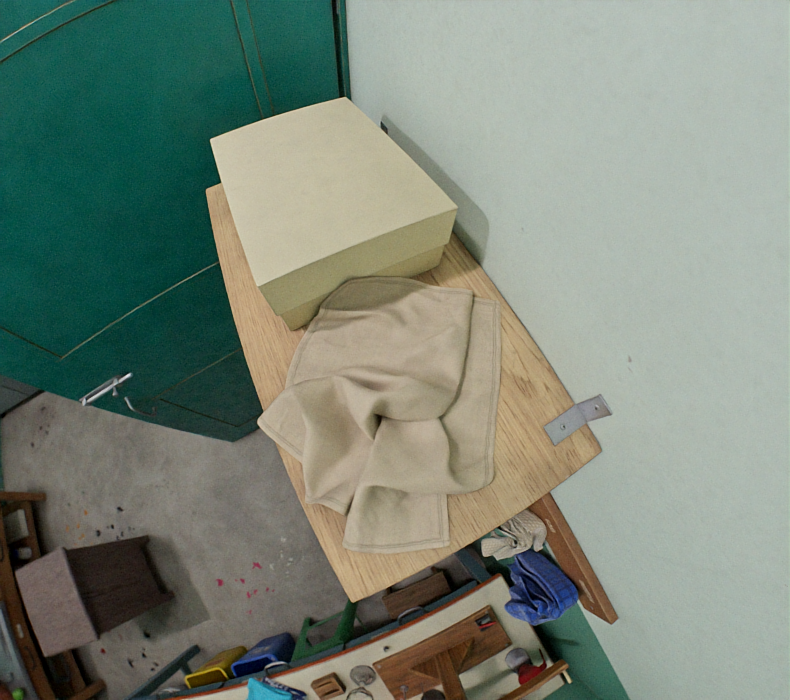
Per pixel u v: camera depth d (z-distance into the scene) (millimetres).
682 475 206
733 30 67
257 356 322
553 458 294
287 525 1551
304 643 1065
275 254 255
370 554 252
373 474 241
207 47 301
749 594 145
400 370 320
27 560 1087
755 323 124
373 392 262
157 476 1578
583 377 293
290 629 1305
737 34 67
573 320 277
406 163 313
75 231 381
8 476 1378
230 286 355
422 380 308
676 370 188
